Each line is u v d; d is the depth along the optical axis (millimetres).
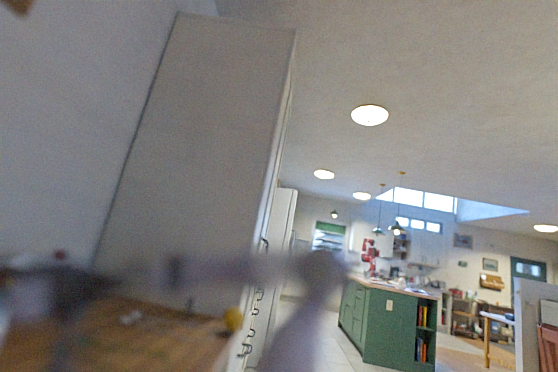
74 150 870
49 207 816
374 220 6914
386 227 6538
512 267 6590
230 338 752
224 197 1089
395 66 2010
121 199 1093
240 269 310
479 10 1483
